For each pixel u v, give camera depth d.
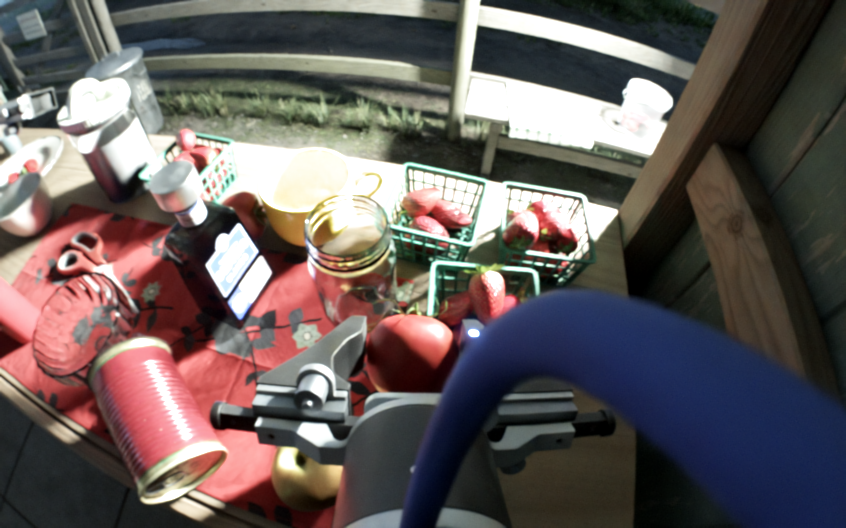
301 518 0.276
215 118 2.113
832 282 0.197
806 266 0.228
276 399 0.149
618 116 1.551
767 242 0.245
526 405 0.157
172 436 0.232
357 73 1.882
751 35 0.234
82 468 0.915
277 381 0.157
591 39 1.487
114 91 0.412
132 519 0.861
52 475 0.867
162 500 0.241
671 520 0.311
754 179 0.296
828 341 0.191
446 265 0.368
